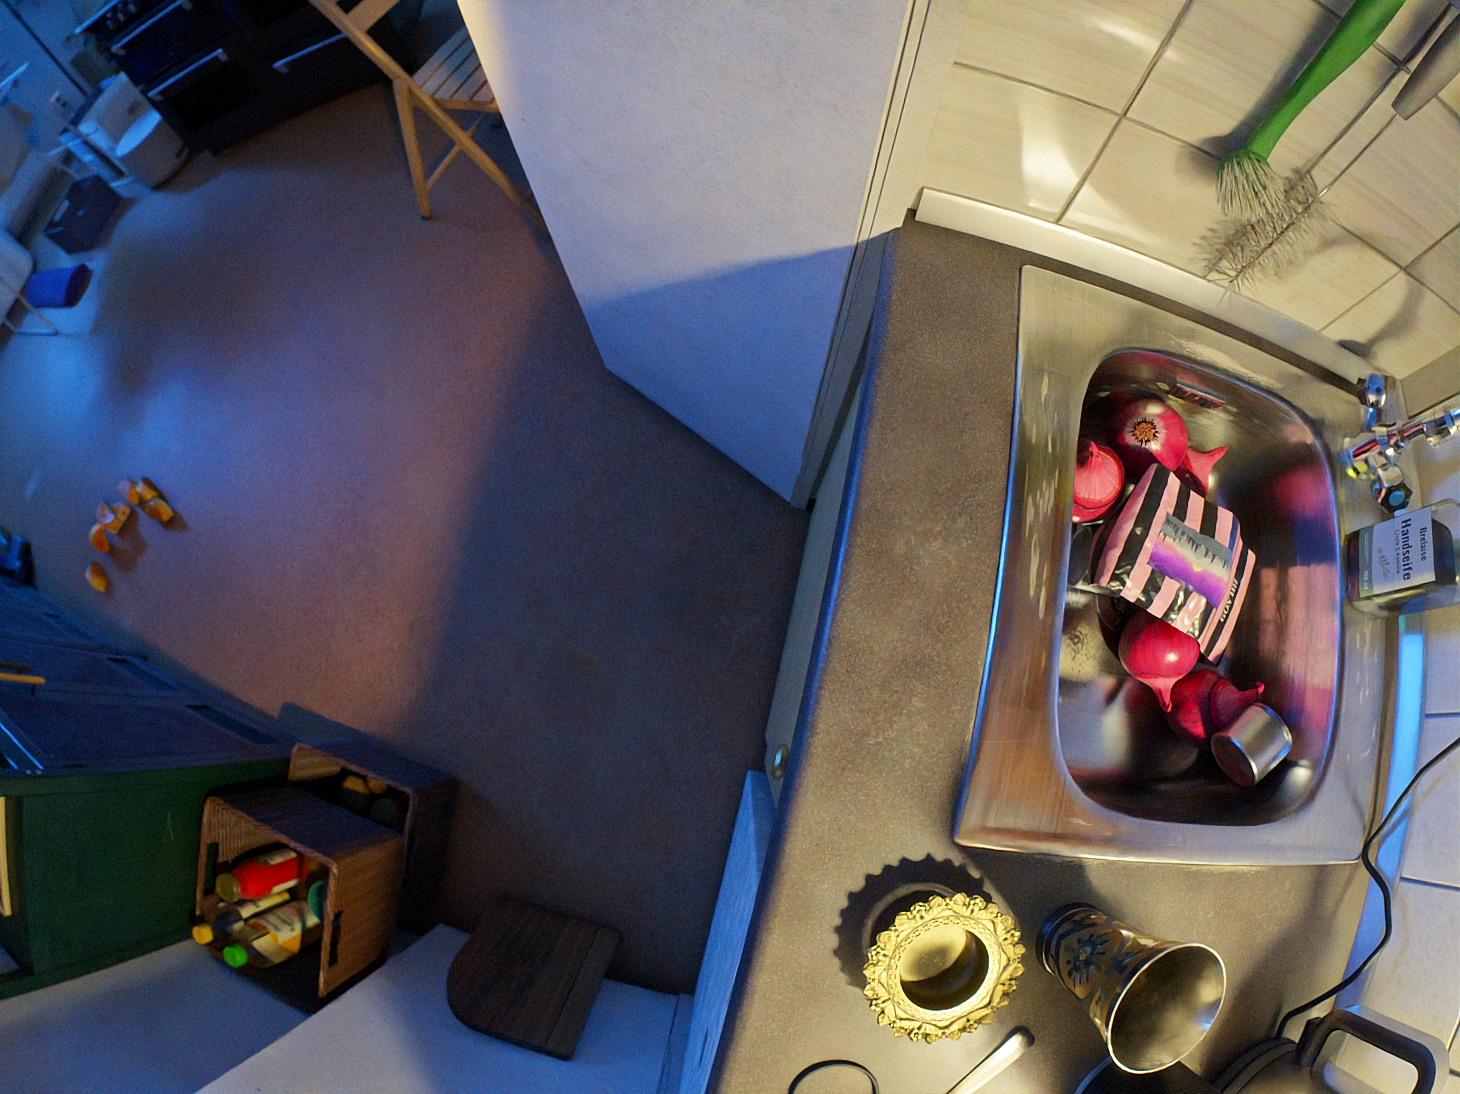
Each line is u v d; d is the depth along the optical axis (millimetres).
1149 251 427
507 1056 735
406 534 1319
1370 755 357
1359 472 406
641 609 1279
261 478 1356
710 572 1296
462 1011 787
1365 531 374
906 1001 318
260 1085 449
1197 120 292
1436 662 337
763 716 1229
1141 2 231
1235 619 481
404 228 1526
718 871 1158
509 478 1346
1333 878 338
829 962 345
